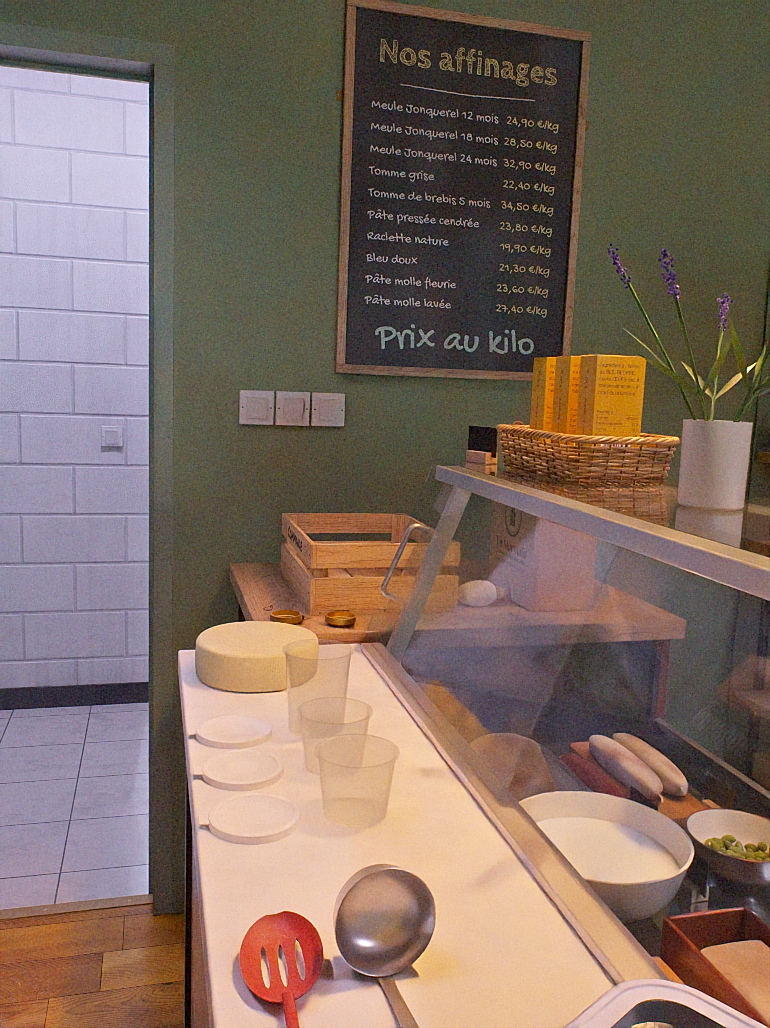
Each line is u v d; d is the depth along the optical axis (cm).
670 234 234.2
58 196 336.3
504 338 225.8
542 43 217.1
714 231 237.4
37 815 274.3
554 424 132.9
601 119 224.8
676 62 227.6
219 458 213.0
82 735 336.2
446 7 210.9
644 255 233.2
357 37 205.9
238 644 136.2
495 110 216.6
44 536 353.2
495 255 222.0
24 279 337.6
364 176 211.0
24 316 339.5
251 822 92.3
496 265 222.4
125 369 351.6
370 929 73.1
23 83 327.8
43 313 341.0
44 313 341.1
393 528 212.3
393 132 211.2
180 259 204.1
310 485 219.6
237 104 202.3
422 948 71.0
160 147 199.5
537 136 220.2
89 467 353.7
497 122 217.2
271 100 204.0
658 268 234.8
